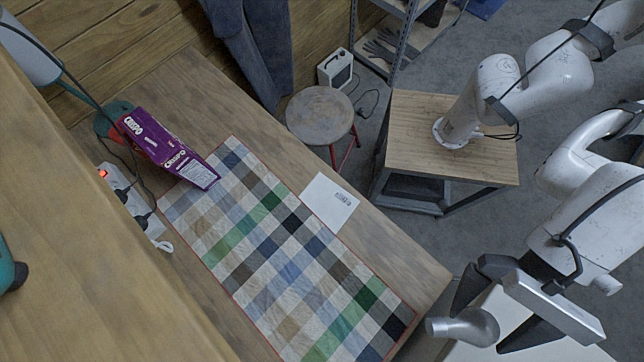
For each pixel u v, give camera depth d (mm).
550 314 277
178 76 887
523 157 1527
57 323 176
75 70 752
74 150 229
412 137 880
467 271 361
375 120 1661
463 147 859
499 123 600
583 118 1598
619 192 257
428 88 1727
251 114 820
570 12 1900
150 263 188
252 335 606
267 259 663
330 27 1485
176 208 722
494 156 843
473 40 1852
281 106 1645
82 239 196
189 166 610
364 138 1619
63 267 189
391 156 859
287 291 634
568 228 283
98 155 793
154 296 179
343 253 659
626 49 1762
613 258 269
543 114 1620
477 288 357
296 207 707
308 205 708
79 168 217
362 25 1719
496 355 456
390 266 644
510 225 1396
